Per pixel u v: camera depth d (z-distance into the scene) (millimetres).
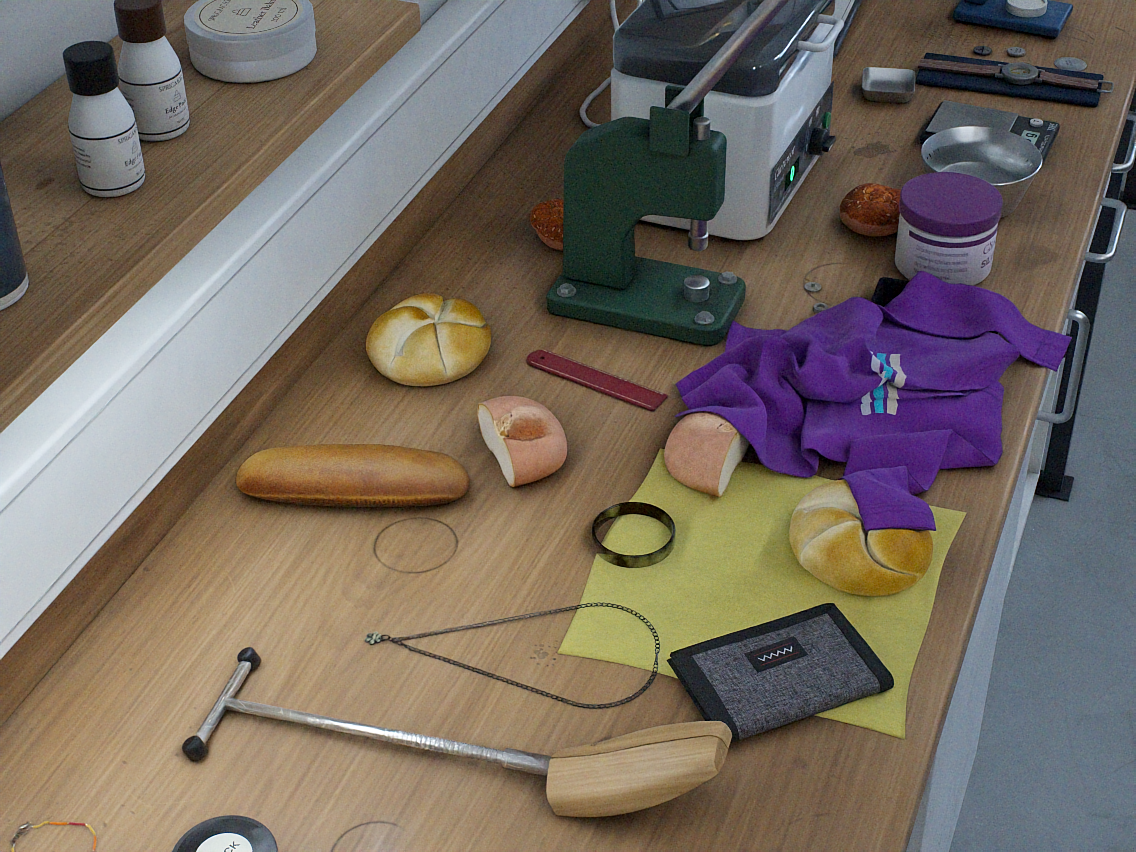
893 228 1636
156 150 1039
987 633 1862
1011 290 1574
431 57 1546
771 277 1597
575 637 1236
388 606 1265
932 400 1408
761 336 1437
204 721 1166
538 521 1336
